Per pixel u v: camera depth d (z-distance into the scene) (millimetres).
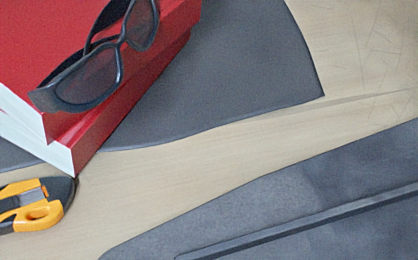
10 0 673
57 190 653
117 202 667
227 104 734
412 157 697
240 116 727
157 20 661
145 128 713
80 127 651
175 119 721
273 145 711
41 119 606
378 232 650
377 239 646
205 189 680
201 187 681
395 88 758
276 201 663
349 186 675
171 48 743
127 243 632
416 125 718
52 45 644
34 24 657
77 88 594
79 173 682
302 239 643
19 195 653
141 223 657
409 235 650
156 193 675
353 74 766
